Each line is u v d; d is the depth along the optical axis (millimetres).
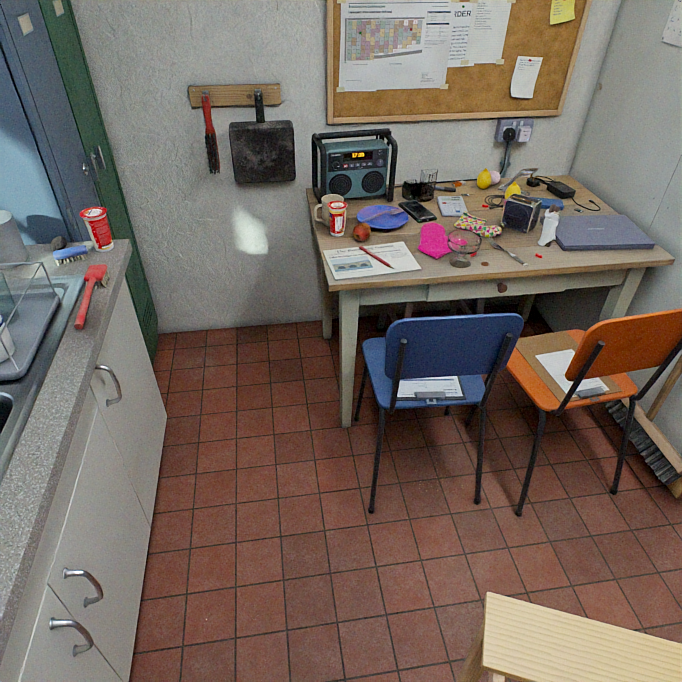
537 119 2188
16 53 1253
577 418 2189
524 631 945
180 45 1823
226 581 1640
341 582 1641
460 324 1352
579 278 1826
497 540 1757
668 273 1831
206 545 1733
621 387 1688
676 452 1789
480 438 1717
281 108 2008
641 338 1415
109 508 1264
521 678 892
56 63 1503
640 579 1658
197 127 2006
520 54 1998
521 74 2045
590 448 2065
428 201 2087
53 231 1517
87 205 1658
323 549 1726
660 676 891
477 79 2033
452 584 1640
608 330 1350
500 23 1915
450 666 1460
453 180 2239
